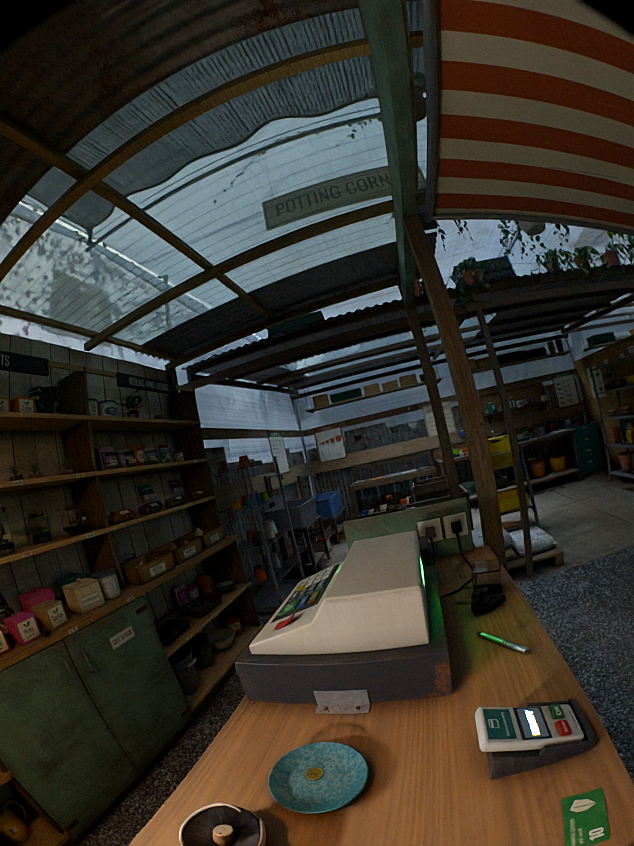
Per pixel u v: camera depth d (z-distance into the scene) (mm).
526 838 137
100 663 1041
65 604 1260
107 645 1119
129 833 544
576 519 3119
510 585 787
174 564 1810
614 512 2840
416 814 232
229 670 1933
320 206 1524
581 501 3606
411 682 478
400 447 5944
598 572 1940
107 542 1496
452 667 540
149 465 1933
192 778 328
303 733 441
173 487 2475
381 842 197
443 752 334
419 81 800
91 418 1536
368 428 6184
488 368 5198
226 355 2913
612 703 818
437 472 5904
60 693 788
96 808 575
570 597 1822
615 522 2604
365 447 6196
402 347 3437
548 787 198
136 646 1274
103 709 934
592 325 4997
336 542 5073
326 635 542
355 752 365
